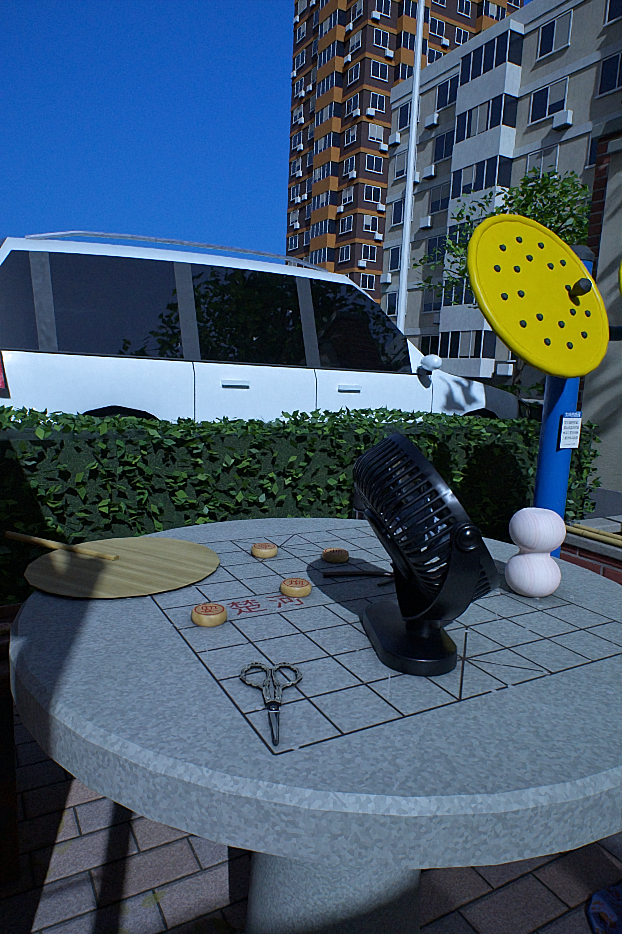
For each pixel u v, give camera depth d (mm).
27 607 701
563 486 1961
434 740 480
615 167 3282
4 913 1123
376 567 899
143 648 613
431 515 543
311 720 500
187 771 436
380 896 754
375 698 538
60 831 1320
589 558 2589
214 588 786
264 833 421
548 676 591
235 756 449
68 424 2074
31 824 1339
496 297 1538
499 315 1523
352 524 1145
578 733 498
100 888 1185
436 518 613
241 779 426
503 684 572
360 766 444
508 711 526
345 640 651
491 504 3038
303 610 727
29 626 651
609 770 452
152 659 591
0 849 1171
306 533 1069
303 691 544
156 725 483
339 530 1098
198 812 433
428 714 516
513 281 1582
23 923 1104
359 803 412
